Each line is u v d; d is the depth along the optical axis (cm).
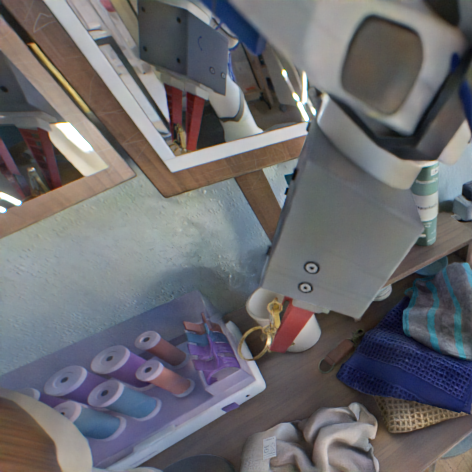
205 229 44.5
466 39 9.6
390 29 7.6
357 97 8.5
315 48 6.8
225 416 42.7
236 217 45.9
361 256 14.7
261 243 51.3
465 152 64.9
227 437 40.9
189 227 43.0
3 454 15.7
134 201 37.3
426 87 10.0
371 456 36.5
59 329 42.1
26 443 17.0
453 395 39.6
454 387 40.2
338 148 13.3
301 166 11.1
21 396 20.0
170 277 46.2
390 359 43.0
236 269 51.9
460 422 41.6
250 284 55.6
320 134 13.2
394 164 13.8
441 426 41.3
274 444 34.1
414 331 44.7
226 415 42.8
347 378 42.9
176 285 47.6
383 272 15.7
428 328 45.4
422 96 10.2
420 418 39.6
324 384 45.4
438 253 52.5
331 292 16.2
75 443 21.3
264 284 14.9
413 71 9.1
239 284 54.2
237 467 38.6
